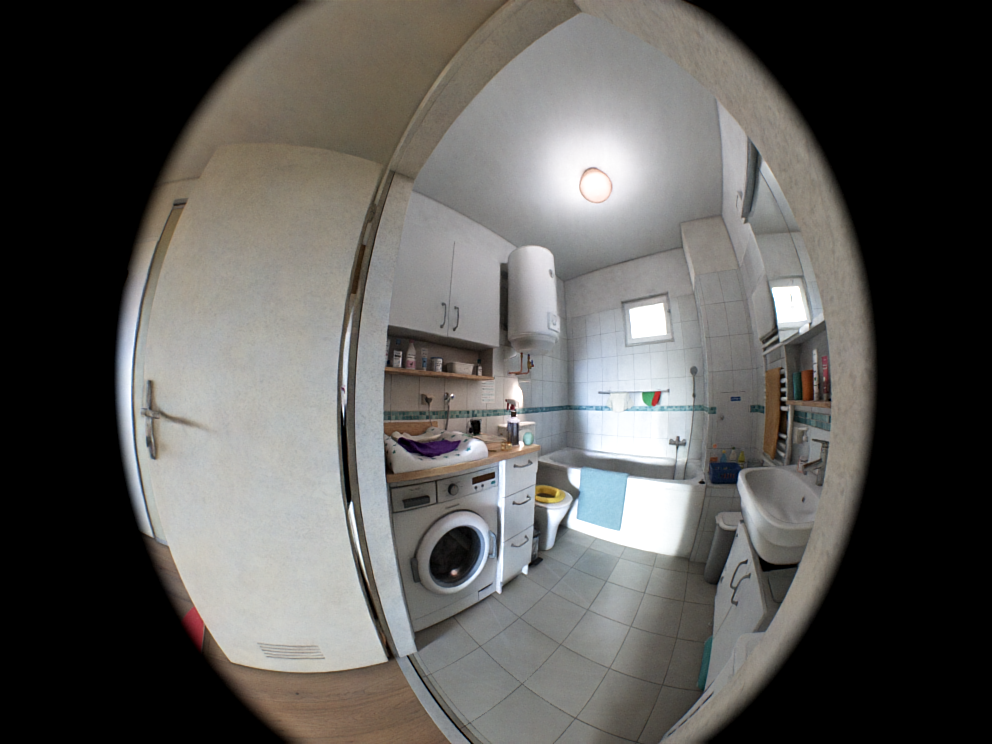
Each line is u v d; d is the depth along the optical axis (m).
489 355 1.656
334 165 0.485
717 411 1.133
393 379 1.291
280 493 0.393
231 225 0.240
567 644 0.640
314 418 0.504
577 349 2.675
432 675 0.461
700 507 0.959
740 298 0.951
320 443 0.510
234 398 0.313
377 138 0.836
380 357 0.666
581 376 2.616
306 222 0.456
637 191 1.189
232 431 0.298
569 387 2.739
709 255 1.143
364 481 0.597
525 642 0.691
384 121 0.733
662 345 1.862
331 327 0.550
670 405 1.770
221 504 0.218
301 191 0.418
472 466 0.948
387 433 1.226
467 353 1.683
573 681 0.416
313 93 0.329
